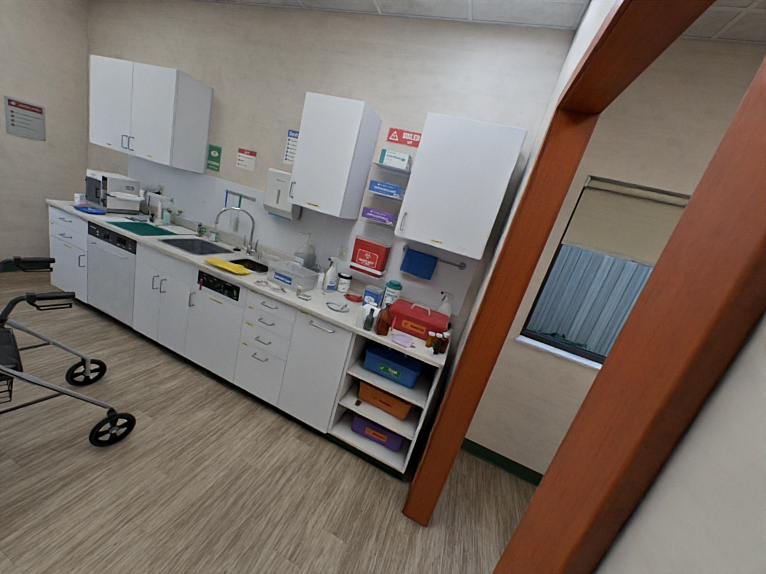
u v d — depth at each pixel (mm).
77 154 3055
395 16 1888
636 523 159
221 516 1365
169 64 2568
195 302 2079
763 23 1270
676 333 157
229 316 1989
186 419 1812
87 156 3134
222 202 2601
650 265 1688
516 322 1933
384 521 1541
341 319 1712
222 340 2048
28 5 2468
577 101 997
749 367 131
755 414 122
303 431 1963
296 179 1962
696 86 1469
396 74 1942
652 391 159
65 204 2478
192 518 1328
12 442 1429
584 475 191
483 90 1787
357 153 1849
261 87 2297
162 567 1147
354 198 2026
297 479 1633
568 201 1729
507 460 2098
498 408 2064
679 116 1507
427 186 1681
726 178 160
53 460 1402
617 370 195
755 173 143
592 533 171
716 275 145
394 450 1854
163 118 2273
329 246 2307
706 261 154
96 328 2407
